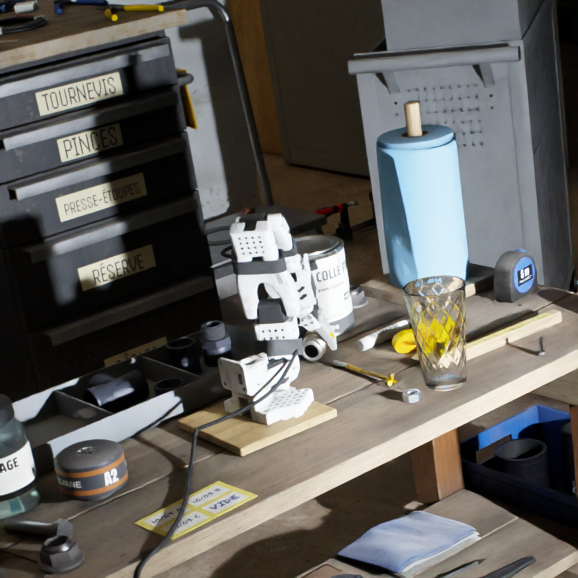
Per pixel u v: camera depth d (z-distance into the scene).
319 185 5.031
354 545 2.359
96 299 3.112
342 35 4.837
